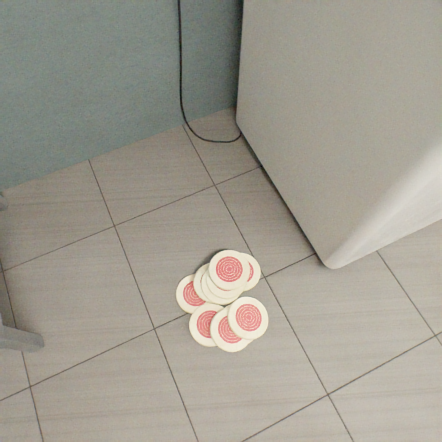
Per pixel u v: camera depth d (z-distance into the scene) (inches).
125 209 39.46
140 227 38.58
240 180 40.94
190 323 33.76
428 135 17.27
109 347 33.63
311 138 27.55
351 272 36.54
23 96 31.65
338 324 34.44
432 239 37.97
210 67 38.25
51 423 31.08
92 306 35.17
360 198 24.69
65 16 27.48
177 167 41.66
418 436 30.64
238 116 40.48
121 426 30.99
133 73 34.63
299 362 33.06
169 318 34.70
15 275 36.44
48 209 39.47
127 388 32.20
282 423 31.05
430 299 35.39
